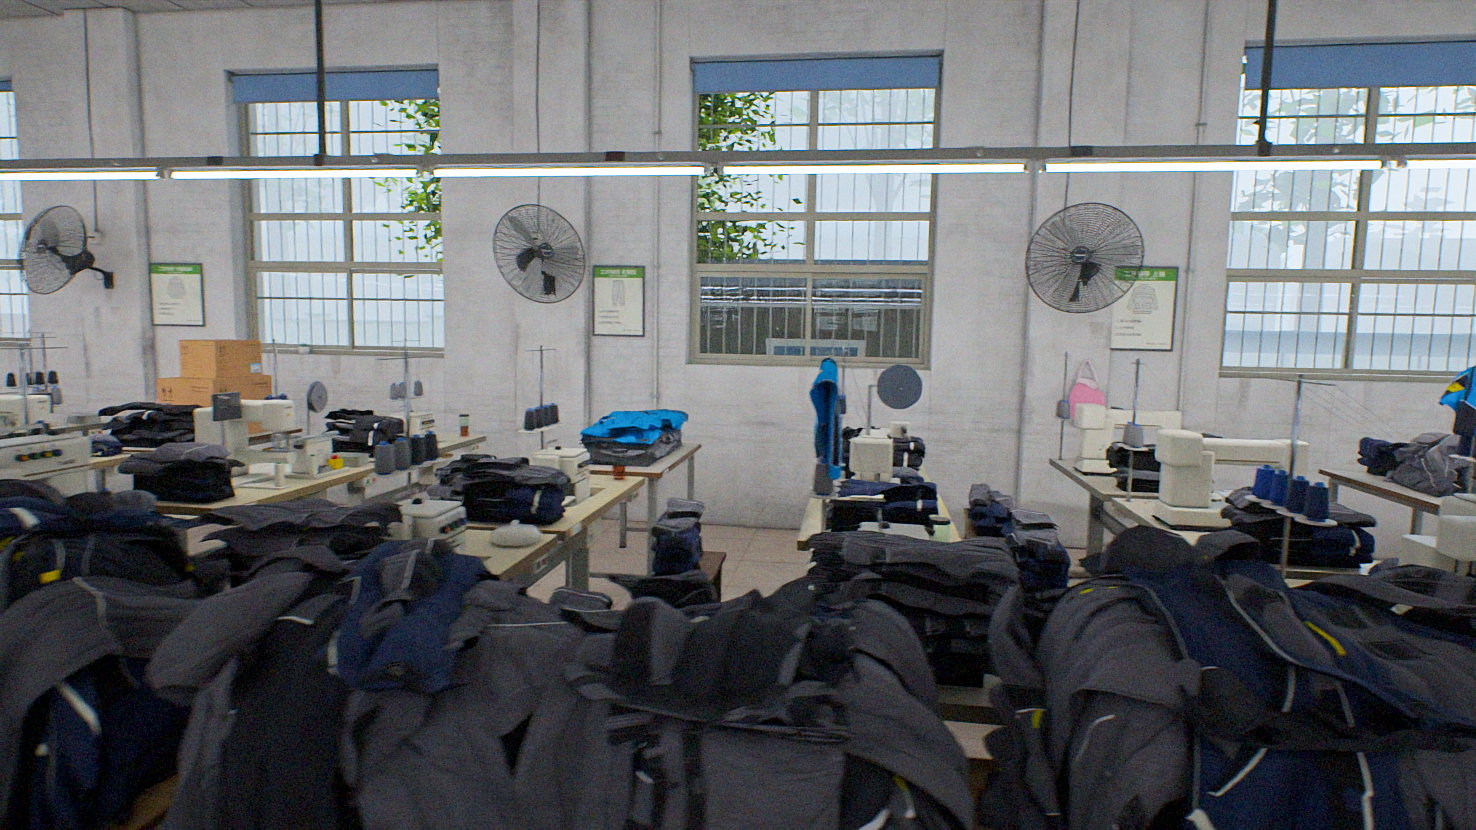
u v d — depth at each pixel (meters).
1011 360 6.044
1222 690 1.077
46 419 4.296
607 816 1.219
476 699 1.272
